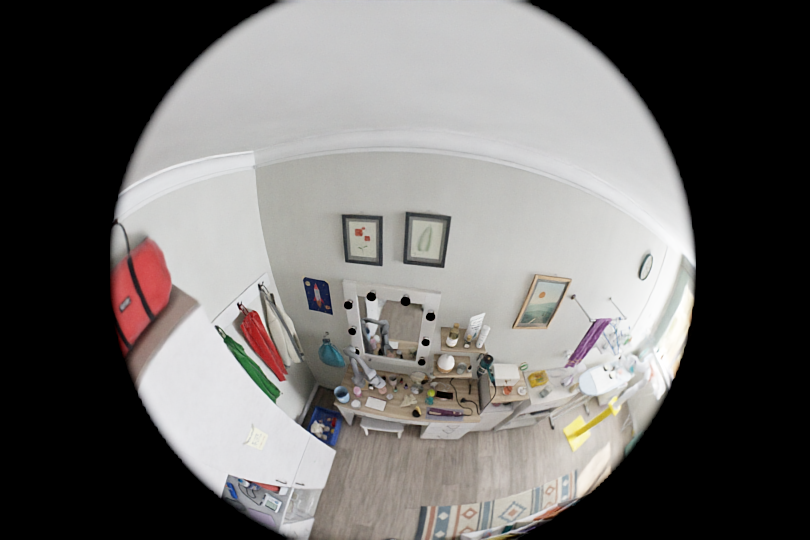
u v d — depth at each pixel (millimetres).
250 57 77
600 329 803
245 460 315
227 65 63
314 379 2028
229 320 867
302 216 1071
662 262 640
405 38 121
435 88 289
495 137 662
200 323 342
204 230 659
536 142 531
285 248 1197
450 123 580
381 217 996
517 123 398
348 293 1239
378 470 1223
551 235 901
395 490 1009
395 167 885
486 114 400
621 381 887
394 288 1175
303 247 1172
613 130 139
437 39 117
